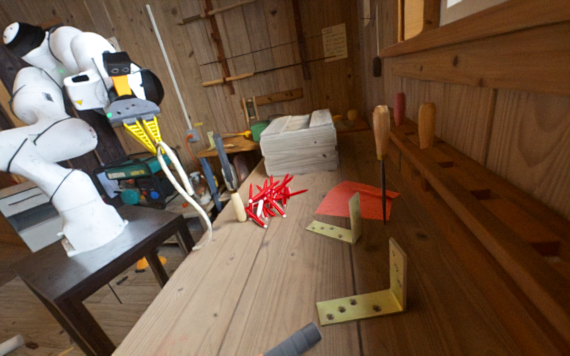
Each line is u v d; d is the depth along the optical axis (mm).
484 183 306
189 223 2256
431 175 355
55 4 1815
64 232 721
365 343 328
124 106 494
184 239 873
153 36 1784
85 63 508
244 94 1842
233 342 367
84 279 617
